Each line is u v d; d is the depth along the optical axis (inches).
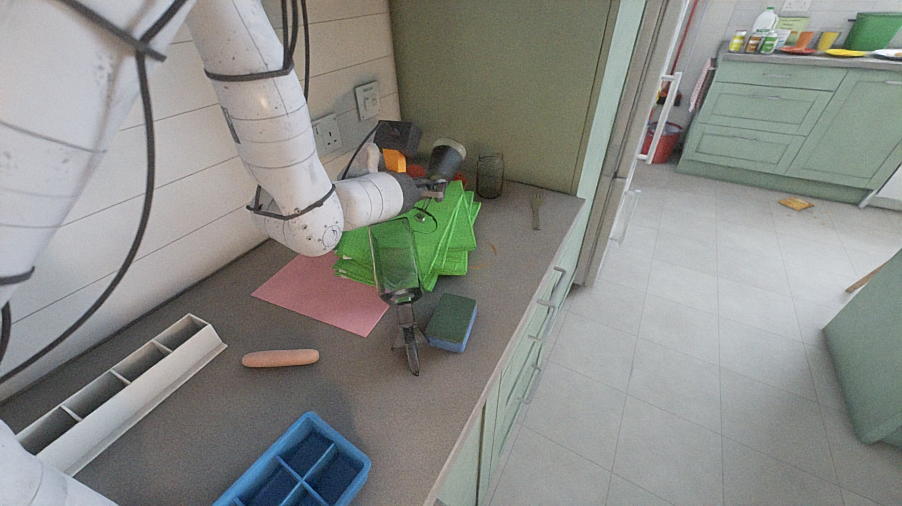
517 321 24.47
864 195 99.26
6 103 6.50
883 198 98.56
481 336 23.52
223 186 27.74
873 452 50.54
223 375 21.61
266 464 16.53
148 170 8.64
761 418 54.43
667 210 100.82
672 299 73.97
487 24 33.69
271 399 20.33
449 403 19.93
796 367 61.15
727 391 57.91
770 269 80.67
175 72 23.00
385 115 41.69
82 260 21.72
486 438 30.65
